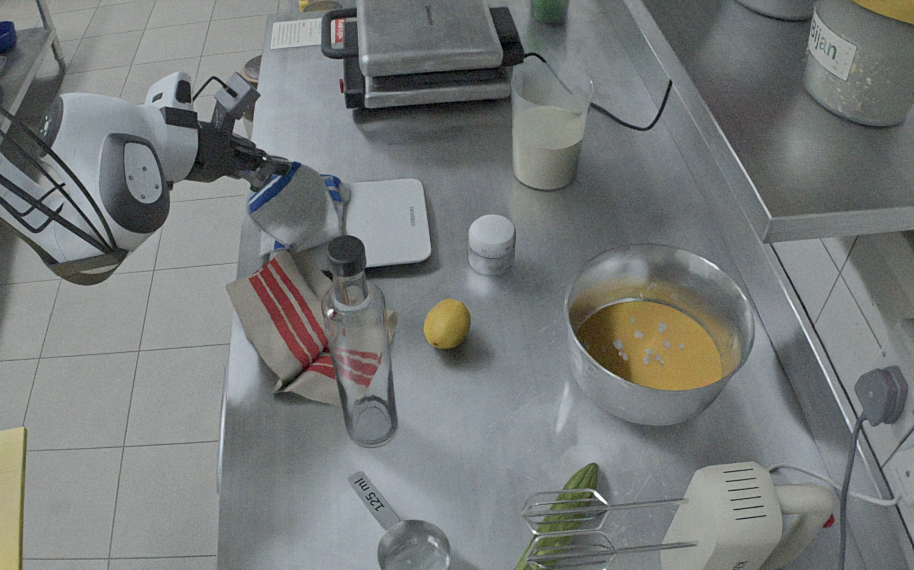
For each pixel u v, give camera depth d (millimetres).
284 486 834
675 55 567
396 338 974
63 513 1691
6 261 2272
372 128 1273
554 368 937
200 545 1646
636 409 835
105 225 746
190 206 2419
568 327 850
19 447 960
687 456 847
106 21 3317
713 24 600
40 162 2612
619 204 1135
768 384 909
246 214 1137
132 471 1774
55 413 1886
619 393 826
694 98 539
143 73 2982
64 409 1895
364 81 1299
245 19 3246
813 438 853
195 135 883
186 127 874
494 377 930
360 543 788
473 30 1268
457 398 911
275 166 1002
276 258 1028
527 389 917
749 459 840
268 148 1244
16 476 929
